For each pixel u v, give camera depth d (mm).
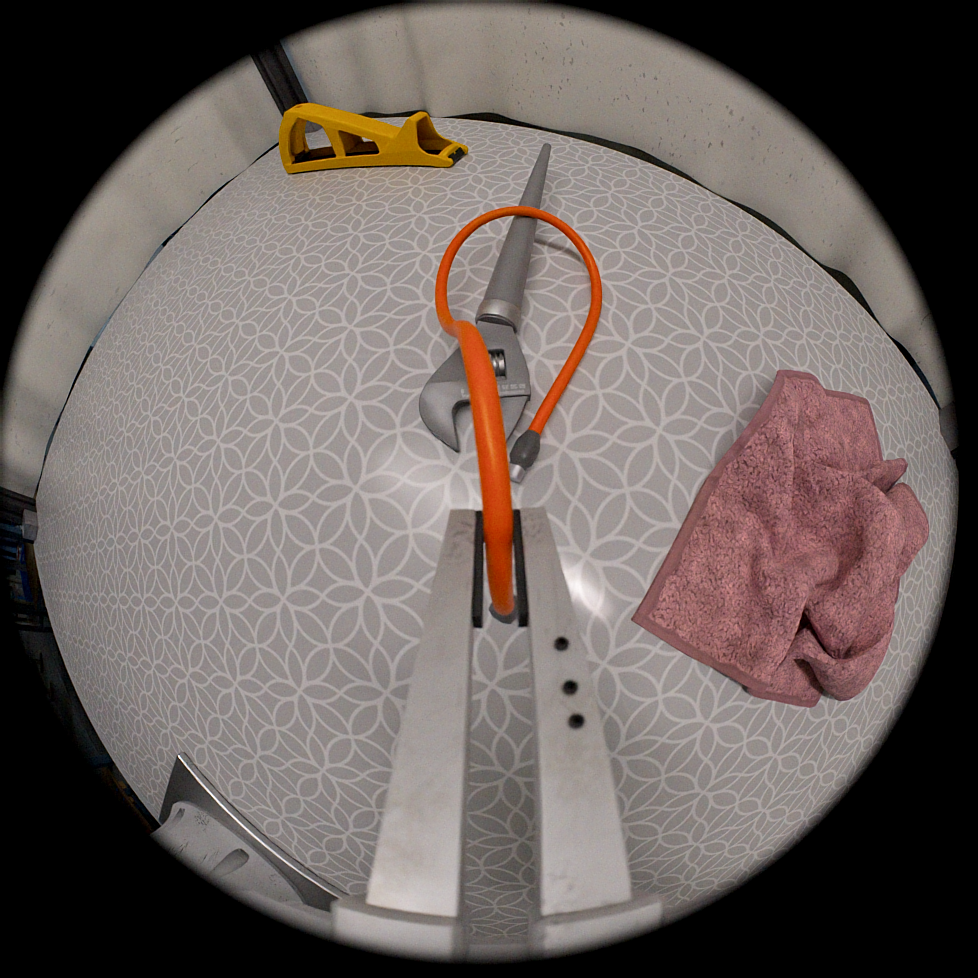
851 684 92
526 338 208
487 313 188
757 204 215
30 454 261
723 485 169
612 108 219
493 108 299
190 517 211
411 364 213
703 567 162
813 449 157
